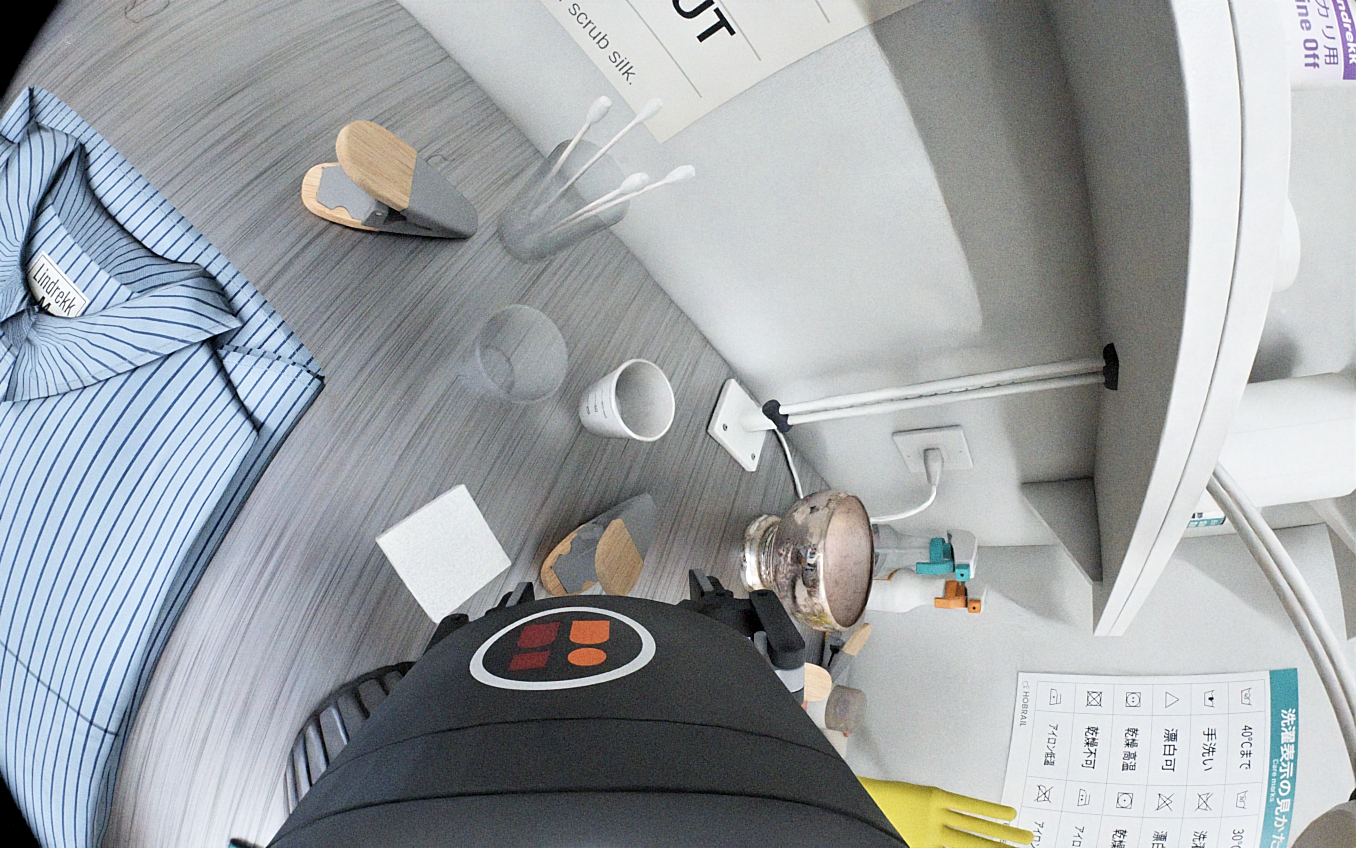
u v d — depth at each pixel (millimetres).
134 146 107
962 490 576
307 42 177
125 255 111
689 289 432
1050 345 342
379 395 228
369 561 214
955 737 545
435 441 253
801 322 425
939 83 215
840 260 353
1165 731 368
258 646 159
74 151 74
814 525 409
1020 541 643
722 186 327
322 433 201
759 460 522
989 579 655
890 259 335
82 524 91
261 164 169
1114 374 264
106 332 103
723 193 333
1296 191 140
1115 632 421
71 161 74
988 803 314
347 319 215
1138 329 191
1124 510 279
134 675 93
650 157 321
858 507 494
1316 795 166
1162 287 140
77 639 77
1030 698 512
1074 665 501
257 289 175
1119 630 412
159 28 95
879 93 233
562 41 251
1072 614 542
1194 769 314
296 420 188
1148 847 295
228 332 161
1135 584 309
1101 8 94
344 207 204
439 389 258
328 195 196
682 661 50
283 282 186
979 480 544
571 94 287
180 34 108
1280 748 243
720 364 484
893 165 271
